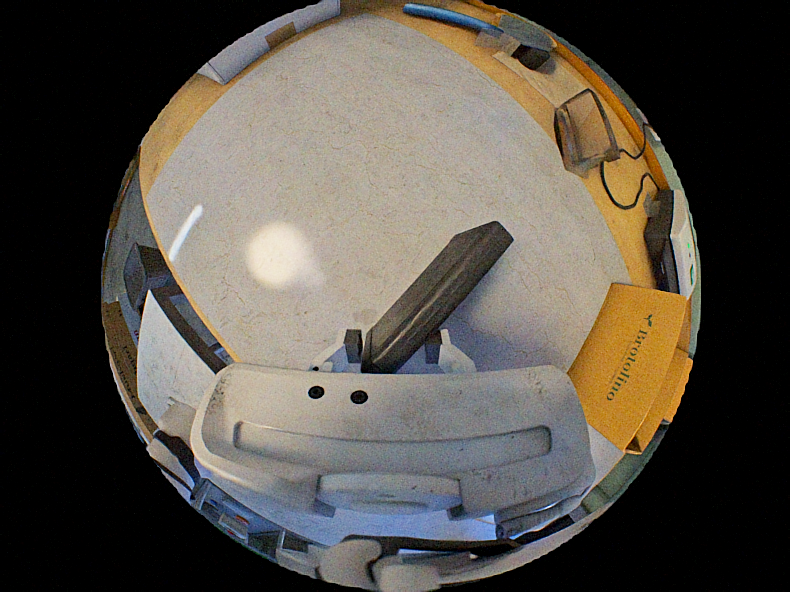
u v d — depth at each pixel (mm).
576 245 248
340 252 228
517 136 228
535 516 60
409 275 236
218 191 208
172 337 303
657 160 203
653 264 261
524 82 222
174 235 207
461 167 228
